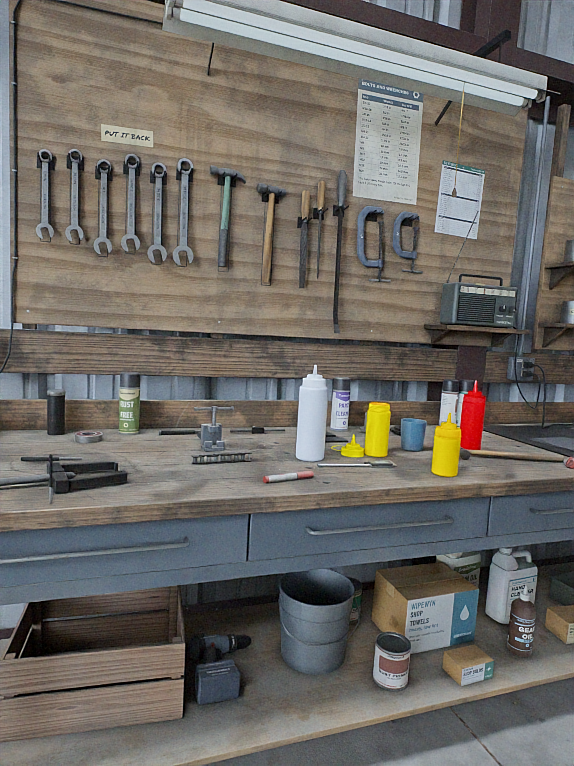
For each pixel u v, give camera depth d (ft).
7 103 5.580
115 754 4.123
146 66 5.346
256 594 7.356
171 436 5.430
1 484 3.505
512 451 5.647
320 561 4.080
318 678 5.154
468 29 7.286
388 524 4.232
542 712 5.752
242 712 4.645
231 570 3.834
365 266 6.473
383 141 6.337
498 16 6.719
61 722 4.267
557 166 7.351
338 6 5.998
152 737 4.311
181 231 5.585
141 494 3.591
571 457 5.085
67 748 4.154
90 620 5.310
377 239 6.481
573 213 7.476
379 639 5.211
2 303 5.811
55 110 5.121
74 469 3.935
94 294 5.458
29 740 4.210
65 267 5.332
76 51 5.117
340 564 4.146
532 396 8.603
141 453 4.679
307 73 5.917
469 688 5.134
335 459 4.862
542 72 7.058
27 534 3.308
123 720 4.400
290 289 6.180
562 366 7.857
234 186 5.797
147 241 5.568
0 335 5.264
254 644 5.643
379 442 5.019
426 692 5.041
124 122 5.344
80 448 4.732
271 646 5.625
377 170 6.359
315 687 5.023
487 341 7.253
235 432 5.811
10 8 4.890
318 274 6.276
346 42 4.742
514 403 7.459
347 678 5.179
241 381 6.861
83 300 5.429
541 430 6.984
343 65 5.152
